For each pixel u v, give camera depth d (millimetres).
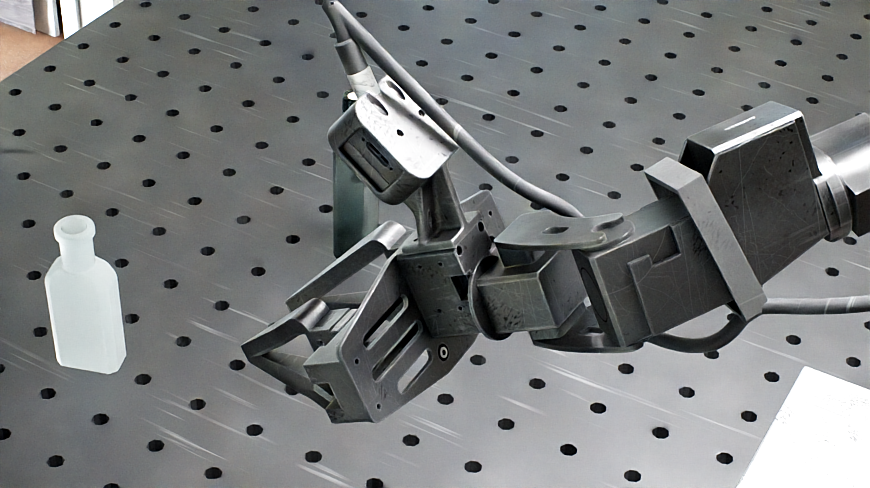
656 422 1124
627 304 664
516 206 1329
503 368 1165
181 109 1431
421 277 716
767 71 1525
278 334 738
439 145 693
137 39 1530
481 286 706
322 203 1322
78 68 1483
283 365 765
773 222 666
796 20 1612
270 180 1346
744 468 1090
